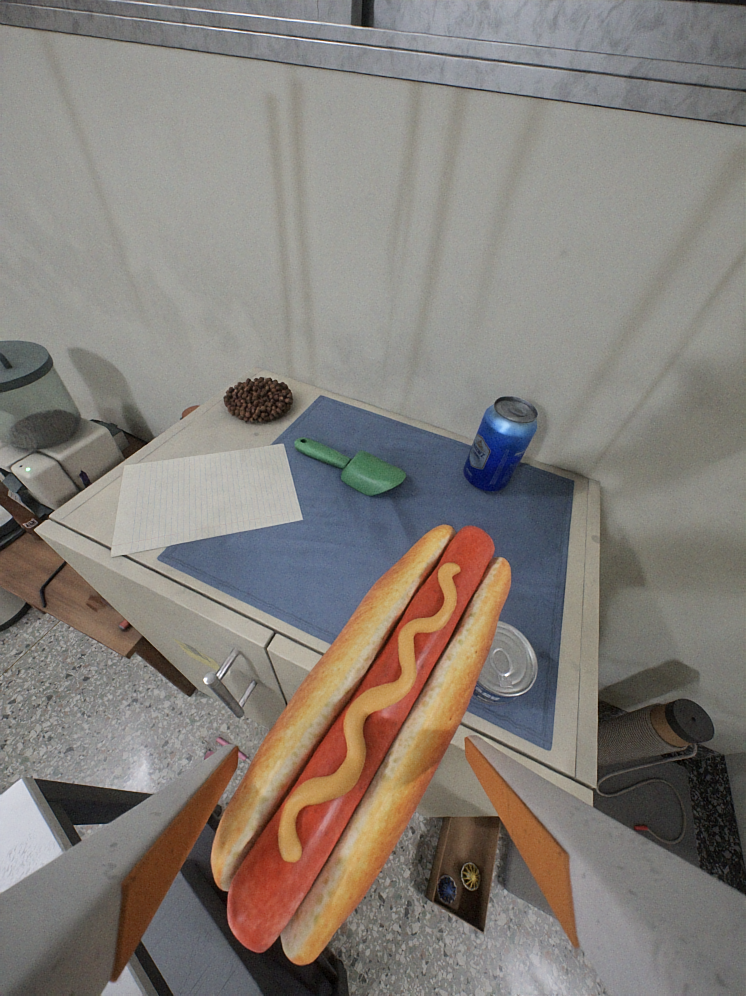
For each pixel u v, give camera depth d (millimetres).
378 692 122
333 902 97
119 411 988
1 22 507
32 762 877
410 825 865
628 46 347
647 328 409
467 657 137
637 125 317
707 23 323
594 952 62
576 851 70
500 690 314
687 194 332
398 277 477
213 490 472
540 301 432
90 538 417
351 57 393
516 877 804
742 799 853
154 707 973
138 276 649
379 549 436
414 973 722
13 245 723
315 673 138
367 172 415
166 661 829
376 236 456
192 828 90
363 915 765
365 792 114
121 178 538
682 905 56
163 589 382
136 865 69
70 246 666
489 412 448
